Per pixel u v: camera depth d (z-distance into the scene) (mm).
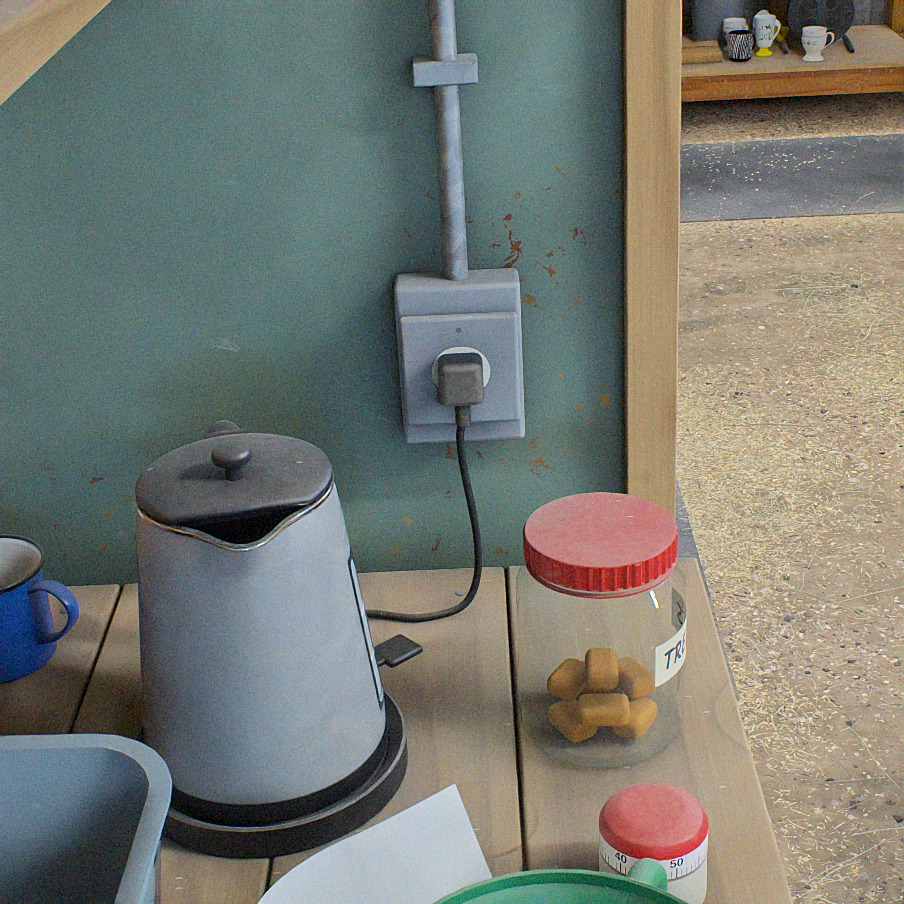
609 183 1104
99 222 1114
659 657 974
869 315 4050
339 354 1161
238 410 1181
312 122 1083
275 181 1102
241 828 936
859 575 2904
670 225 1098
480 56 1063
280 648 907
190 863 944
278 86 1071
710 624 1151
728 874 912
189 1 1045
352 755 960
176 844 960
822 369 3758
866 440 3406
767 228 4713
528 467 1205
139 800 839
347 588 941
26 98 1074
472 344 1109
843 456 3343
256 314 1147
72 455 1198
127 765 841
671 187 1085
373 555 1239
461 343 1109
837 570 2924
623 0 1039
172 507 891
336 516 928
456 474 1207
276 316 1147
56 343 1156
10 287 1136
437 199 1108
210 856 949
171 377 1169
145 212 1111
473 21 1052
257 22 1052
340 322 1150
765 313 4100
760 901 890
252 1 1046
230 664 905
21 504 1216
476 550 1163
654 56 1044
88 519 1223
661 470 1184
